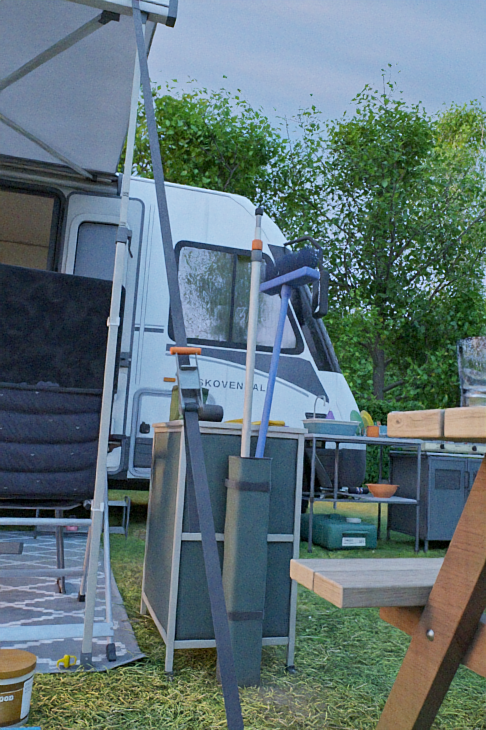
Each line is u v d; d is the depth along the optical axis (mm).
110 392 1786
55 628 1749
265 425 1813
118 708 1433
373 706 1549
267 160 15083
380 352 14281
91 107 2992
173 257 1345
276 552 1821
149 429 4253
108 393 1784
